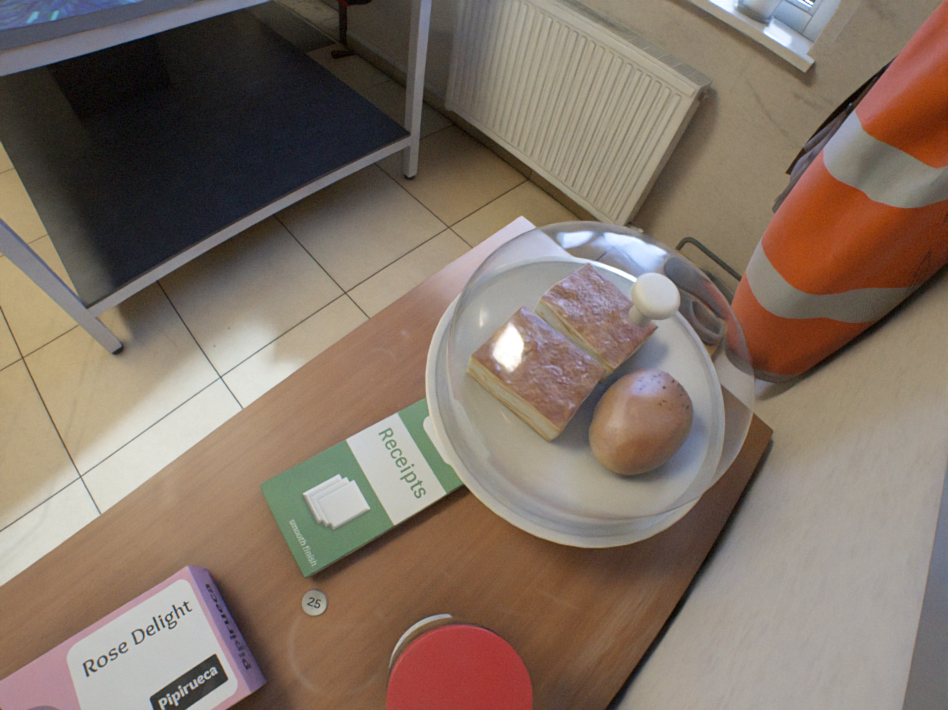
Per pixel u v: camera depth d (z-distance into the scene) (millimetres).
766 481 446
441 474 386
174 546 316
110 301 1051
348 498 358
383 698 293
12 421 1003
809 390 521
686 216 1520
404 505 365
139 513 321
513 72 1506
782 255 462
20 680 222
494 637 232
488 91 1633
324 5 2489
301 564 321
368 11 1992
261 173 1352
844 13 883
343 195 1674
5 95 1326
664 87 1187
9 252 776
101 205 1167
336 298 1437
